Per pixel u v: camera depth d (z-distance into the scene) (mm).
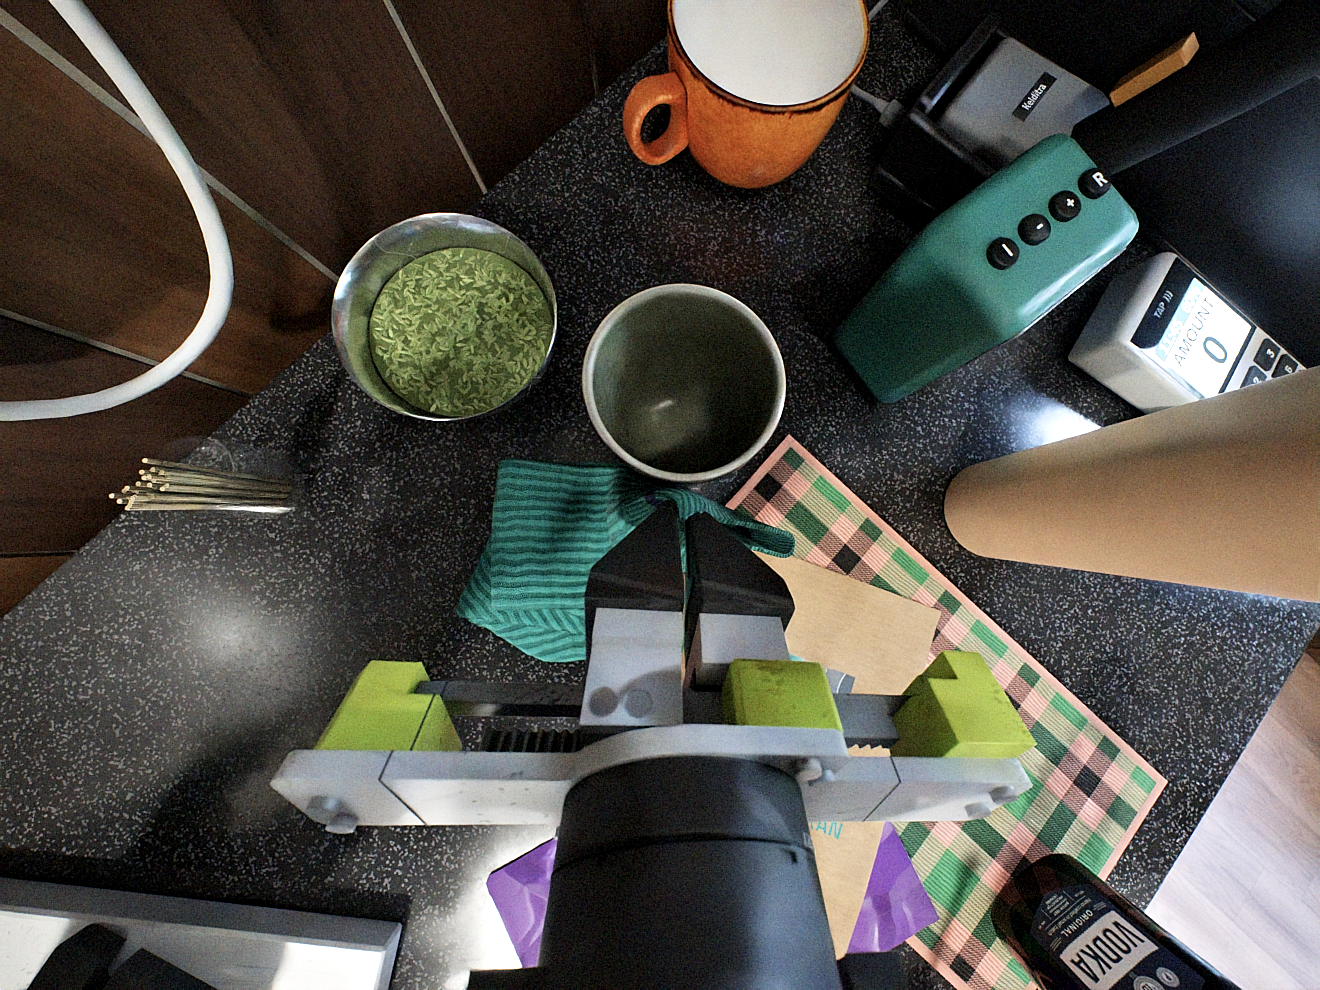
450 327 229
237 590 234
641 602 109
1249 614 279
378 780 82
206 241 174
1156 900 1166
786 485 260
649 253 273
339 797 87
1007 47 239
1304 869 1207
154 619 229
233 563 235
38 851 214
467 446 252
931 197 264
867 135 295
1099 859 251
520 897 227
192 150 173
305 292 246
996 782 97
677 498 159
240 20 159
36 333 175
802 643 250
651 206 277
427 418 207
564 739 112
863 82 299
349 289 216
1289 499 117
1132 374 265
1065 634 268
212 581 233
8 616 224
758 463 264
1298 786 1232
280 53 172
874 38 304
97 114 149
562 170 275
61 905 202
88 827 217
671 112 233
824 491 262
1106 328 268
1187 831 261
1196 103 189
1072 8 247
